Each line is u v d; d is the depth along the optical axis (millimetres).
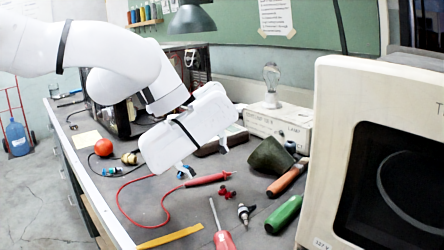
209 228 451
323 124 242
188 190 580
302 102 828
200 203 529
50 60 318
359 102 200
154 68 381
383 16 517
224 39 1144
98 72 408
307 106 813
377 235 203
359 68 193
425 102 138
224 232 398
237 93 1105
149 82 387
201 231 446
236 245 399
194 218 485
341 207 238
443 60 272
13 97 3289
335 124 229
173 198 557
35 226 1740
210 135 507
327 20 697
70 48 318
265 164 576
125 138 914
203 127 504
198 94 511
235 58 1140
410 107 153
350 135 215
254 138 797
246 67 1096
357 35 620
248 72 1094
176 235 439
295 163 620
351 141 217
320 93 238
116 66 342
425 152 145
